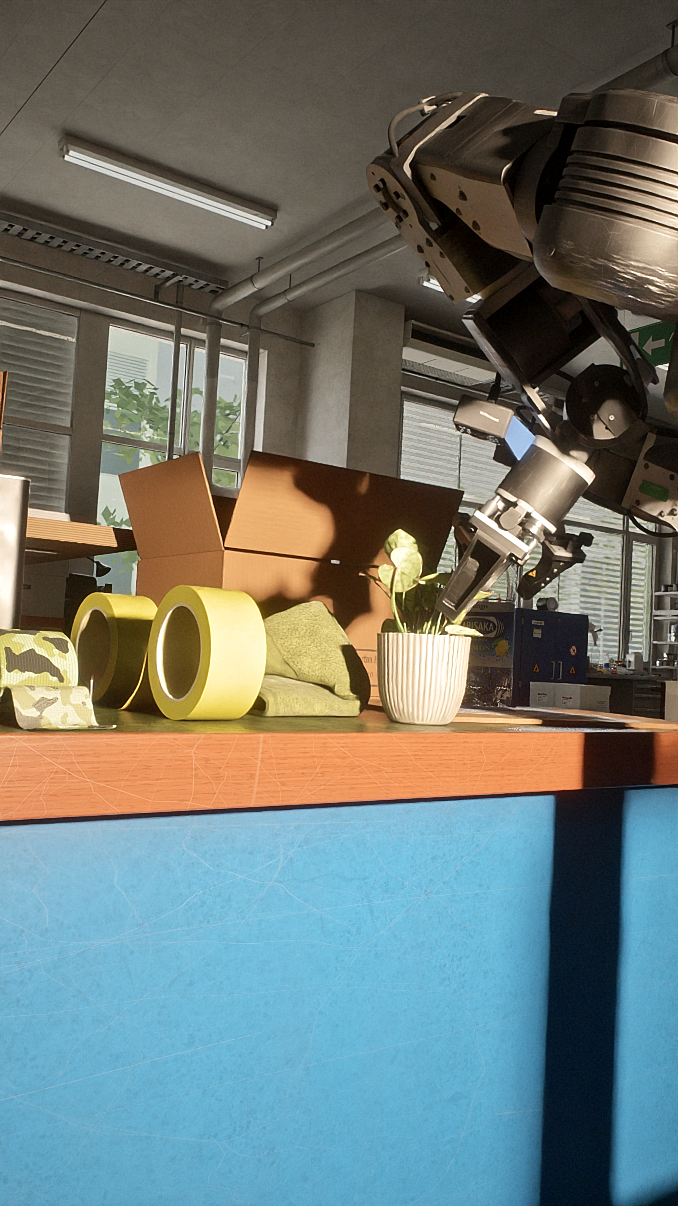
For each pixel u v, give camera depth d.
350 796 0.643
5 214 7.037
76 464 7.913
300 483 1.096
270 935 0.653
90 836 0.580
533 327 0.711
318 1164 0.673
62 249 7.484
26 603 2.295
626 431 0.735
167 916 0.609
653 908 0.893
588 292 0.519
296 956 0.665
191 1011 0.618
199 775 0.578
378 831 0.707
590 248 0.502
